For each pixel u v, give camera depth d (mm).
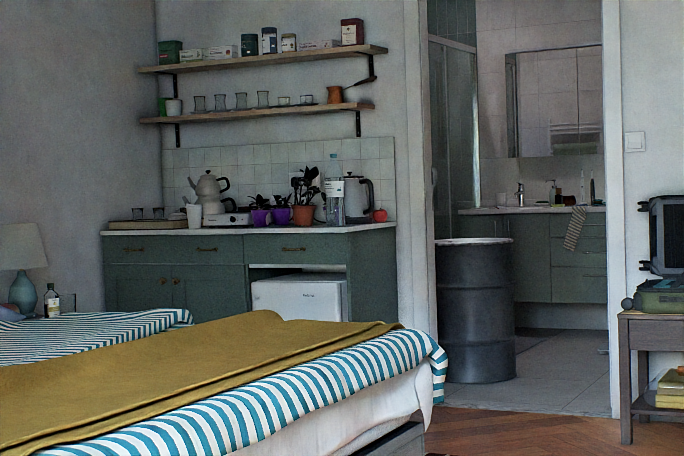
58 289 4792
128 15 5278
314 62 5077
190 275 4832
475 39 7374
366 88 4960
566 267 6699
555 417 4575
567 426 4403
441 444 4180
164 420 1996
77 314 3615
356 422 2729
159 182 5494
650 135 4385
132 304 5002
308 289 4550
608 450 3997
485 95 7364
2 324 3352
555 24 7113
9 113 4529
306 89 5105
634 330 4031
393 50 4887
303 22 5091
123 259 5001
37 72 4687
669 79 4338
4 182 4497
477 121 7380
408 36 4834
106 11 5123
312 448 2512
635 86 4401
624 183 4445
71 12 4895
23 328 3338
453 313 5406
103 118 5093
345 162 5019
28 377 2320
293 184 5078
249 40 5051
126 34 5261
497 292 5399
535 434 4286
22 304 4320
